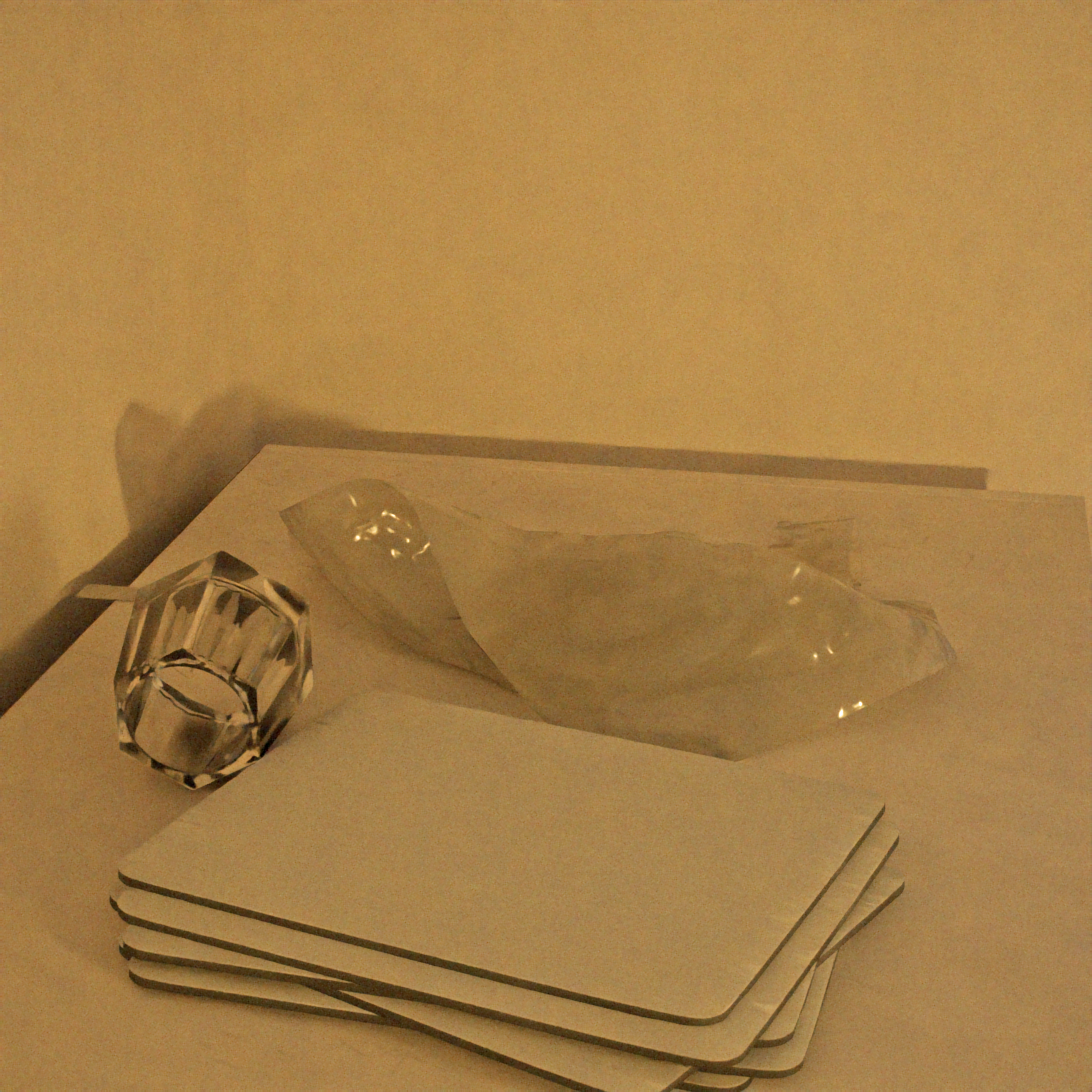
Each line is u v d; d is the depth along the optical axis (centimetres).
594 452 153.6
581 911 86.9
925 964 88.3
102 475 129.3
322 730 101.9
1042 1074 81.3
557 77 145.9
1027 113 141.6
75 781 102.3
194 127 140.8
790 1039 80.9
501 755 99.7
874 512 137.4
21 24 113.9
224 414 150.6
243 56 148.9
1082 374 146.3
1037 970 87.9
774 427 150.9
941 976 87.4
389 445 155.9
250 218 152.4
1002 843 97.7
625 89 145.4
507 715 109.5
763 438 151.3
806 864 90.6
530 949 84.2
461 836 92.5
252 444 157.2
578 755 99.7
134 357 133.1
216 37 143.7
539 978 82.3
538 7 144.6
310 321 154.0
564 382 152.3
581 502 138.6
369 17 146.7
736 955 84.0
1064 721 109.5
